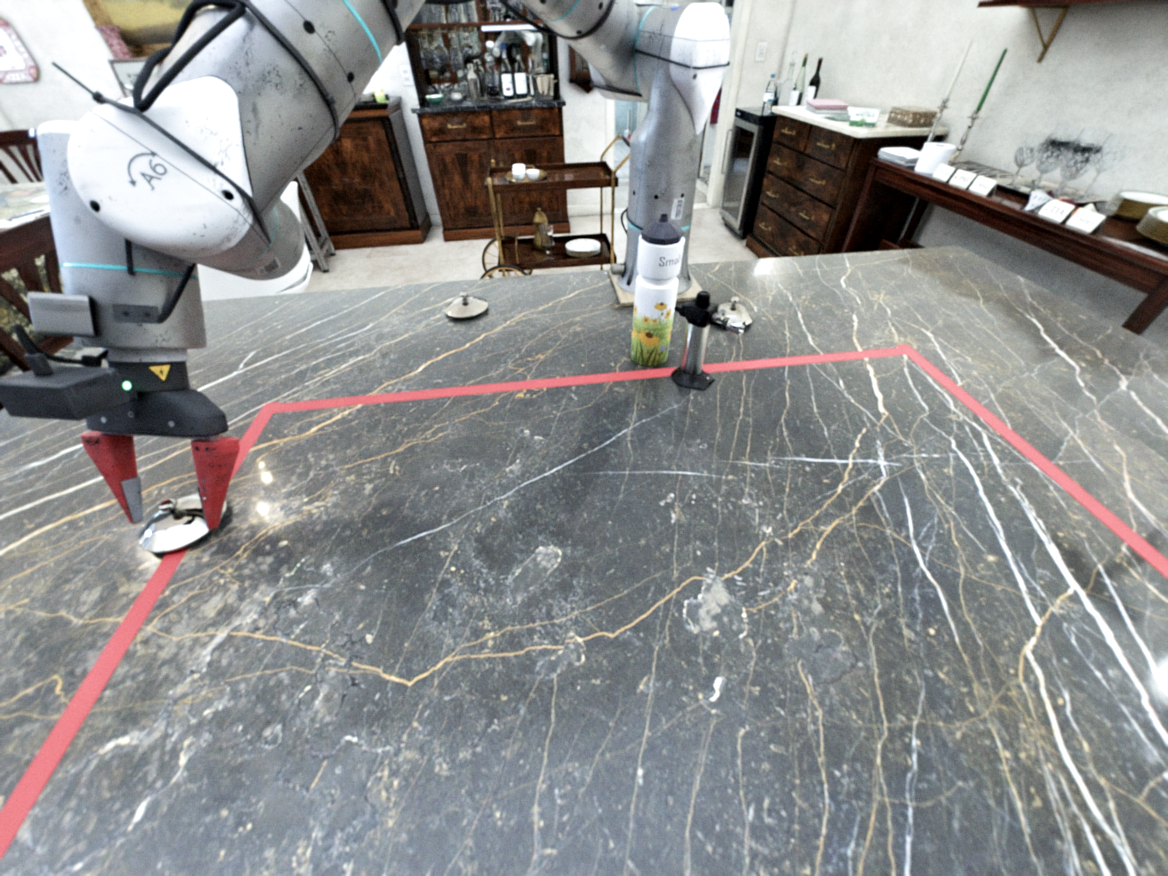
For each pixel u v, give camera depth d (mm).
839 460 548
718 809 305
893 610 406
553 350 751
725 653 382
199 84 299
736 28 3344
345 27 333
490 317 844
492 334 796
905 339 754
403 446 584
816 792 310
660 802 308
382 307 886
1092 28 1562
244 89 311
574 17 555
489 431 602
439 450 577
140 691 367
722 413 619
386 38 364
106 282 382
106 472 457
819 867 281
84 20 2852
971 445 562
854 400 634
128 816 306
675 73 638
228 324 850
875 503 497
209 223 312
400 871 285
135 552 470
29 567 458
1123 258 1235
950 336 758
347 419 628
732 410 624
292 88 327
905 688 358
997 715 341
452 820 303
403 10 363
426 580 440
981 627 392
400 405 649
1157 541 451
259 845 295
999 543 455
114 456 455
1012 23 1823
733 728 340
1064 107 1678
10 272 1497
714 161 4013
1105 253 1291
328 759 331
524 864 286
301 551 467
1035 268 1847
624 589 428
